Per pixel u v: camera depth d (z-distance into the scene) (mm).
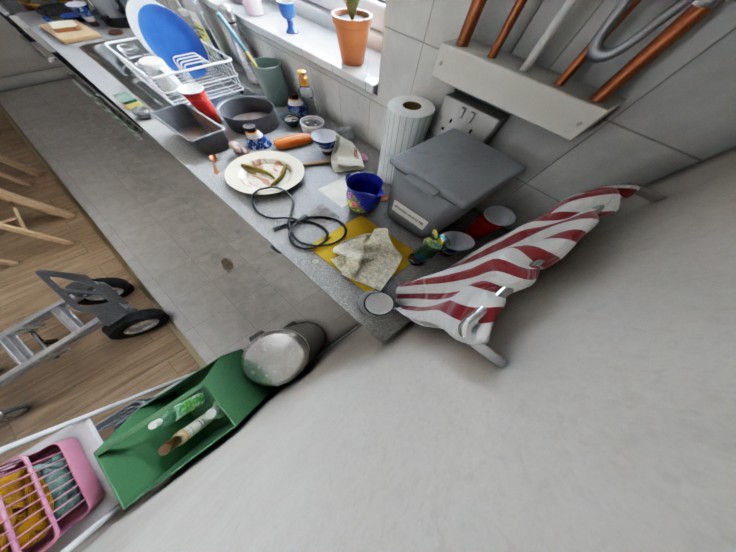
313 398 412
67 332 1175
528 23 272
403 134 432
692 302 109
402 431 160
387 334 428
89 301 1121
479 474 98
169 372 1119
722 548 50
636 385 91
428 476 113
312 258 486
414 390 202
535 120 304
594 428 87
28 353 916
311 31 595
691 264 131
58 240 1335
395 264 489
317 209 555
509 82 292
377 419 197
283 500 175
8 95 2027
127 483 544
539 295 217
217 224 1529
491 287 185
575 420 94
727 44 201
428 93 426
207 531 207
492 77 300
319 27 609
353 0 417
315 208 556
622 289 149
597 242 244
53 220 1472
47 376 1083
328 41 574
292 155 637
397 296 435
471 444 115
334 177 607
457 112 392
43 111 1955
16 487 521
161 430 697
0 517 458
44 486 530
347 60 512
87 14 877
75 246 1397
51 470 580
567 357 126
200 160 608
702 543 52
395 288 471
